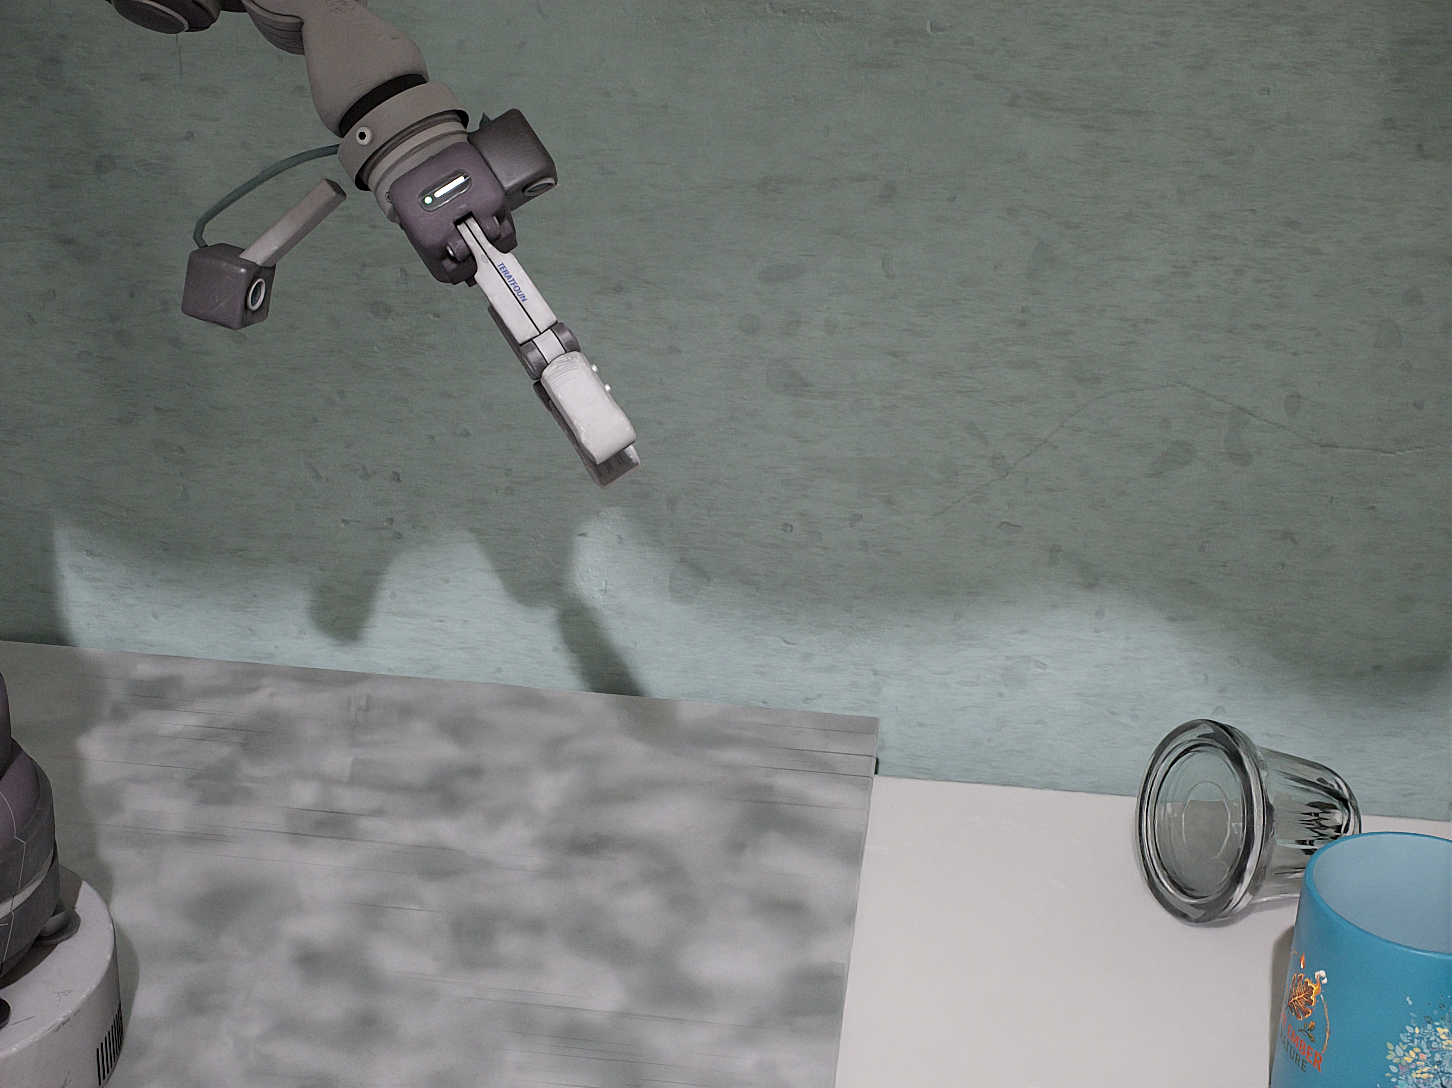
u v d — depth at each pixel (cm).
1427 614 114.9
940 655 118.5
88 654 115.9
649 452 115.7
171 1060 84.6
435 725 110.1
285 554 119.9
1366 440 111.7
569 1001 89.1
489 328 113.9
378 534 119.0
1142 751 119.5
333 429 116.9
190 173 112.4
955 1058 88.1
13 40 110.6
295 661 122.4
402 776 105.3
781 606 118.3
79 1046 80.5
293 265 113.7
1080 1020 90.8
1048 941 96.1
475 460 116.8
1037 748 120.0
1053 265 109.9
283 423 117.1
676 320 112.8
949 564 116.4
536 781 105.4
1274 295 109.4
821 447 114.7
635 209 110.8
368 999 88.7
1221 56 105.3
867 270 110.9
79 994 80.5
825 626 118.5
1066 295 110.4
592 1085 84.1
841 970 91.8
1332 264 108.5
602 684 121.1
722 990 90.2
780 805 104.1
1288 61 105.0
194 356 116.1
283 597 120.9
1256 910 99.0
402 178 74.8
